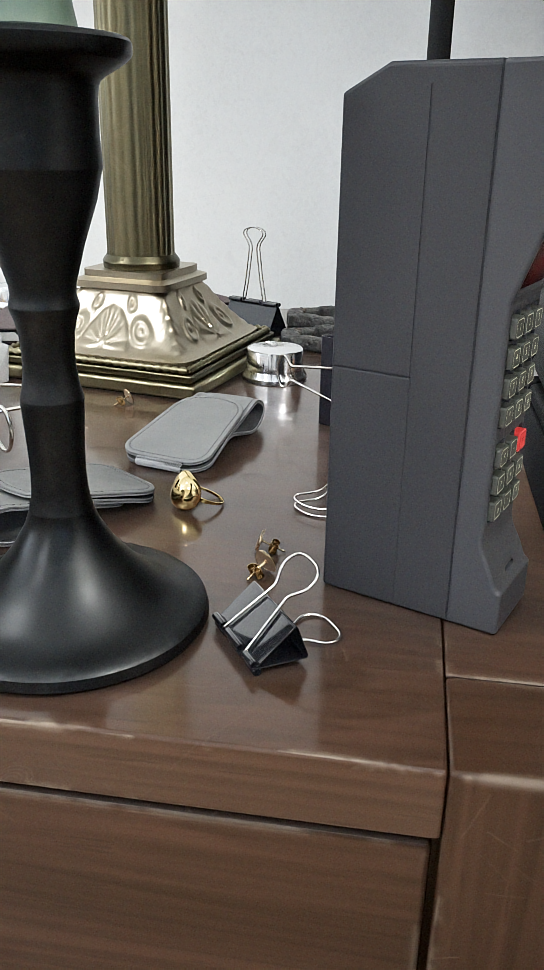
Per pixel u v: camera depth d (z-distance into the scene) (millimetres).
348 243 269
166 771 240
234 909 259
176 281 570
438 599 293
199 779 239
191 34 790
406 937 252
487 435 265
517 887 234
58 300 247
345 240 269
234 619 280
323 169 815
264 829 245
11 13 214
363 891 248
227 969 269
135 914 267
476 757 230
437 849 243
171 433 441
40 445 263
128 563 285
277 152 816
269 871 251
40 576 269
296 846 246
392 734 239
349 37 770
